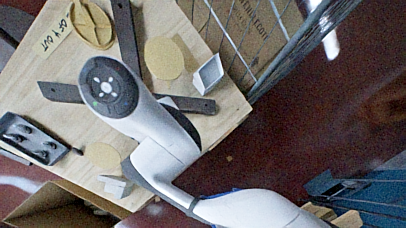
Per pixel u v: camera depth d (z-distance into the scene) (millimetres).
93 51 341
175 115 172
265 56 593
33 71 340
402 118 1179
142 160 195
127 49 334
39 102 369
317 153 1203
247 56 583
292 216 149
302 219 150
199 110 420
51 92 347
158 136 167
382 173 1315
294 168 1236
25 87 351
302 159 1206
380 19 833
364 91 1019
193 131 186
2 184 912
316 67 895
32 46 322
